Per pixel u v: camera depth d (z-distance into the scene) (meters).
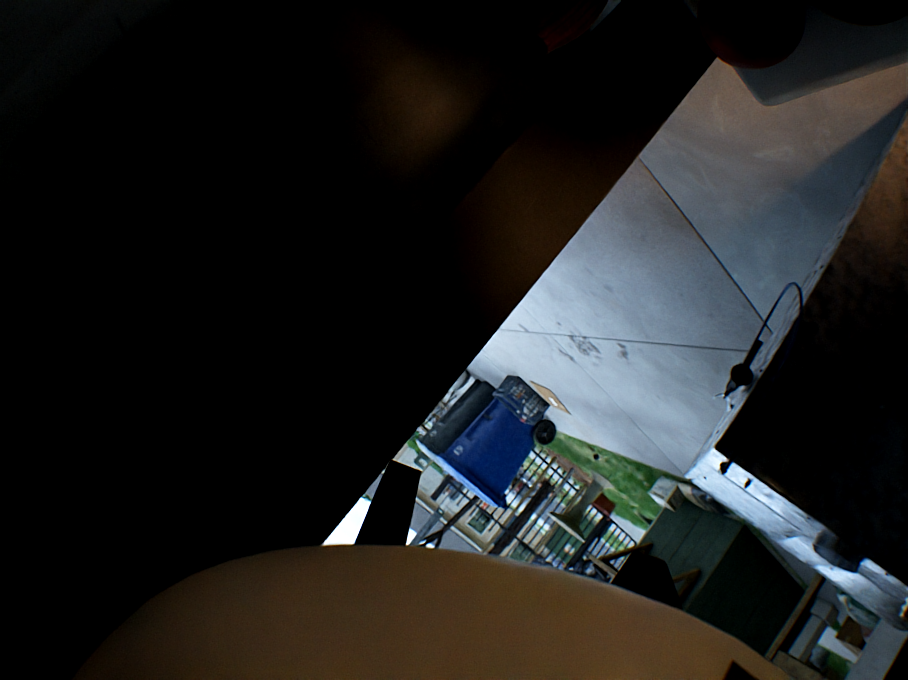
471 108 1.395
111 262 1.144
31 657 1.109
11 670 1.093
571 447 6.115
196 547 0.489
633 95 0.618
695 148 1.539
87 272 1.129
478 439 5.624
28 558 1.106
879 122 1.074
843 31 0.317
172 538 0.483
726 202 1.623
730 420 0.823
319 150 1.278
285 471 0.513
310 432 0.519
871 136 1.114
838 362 0.796
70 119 0.913
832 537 0.725
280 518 0.514
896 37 0.294
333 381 0.524
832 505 0.728
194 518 0.488
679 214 1.825
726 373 2.456
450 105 1.376
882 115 1.057
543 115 0.581
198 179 1.195
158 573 0.479
